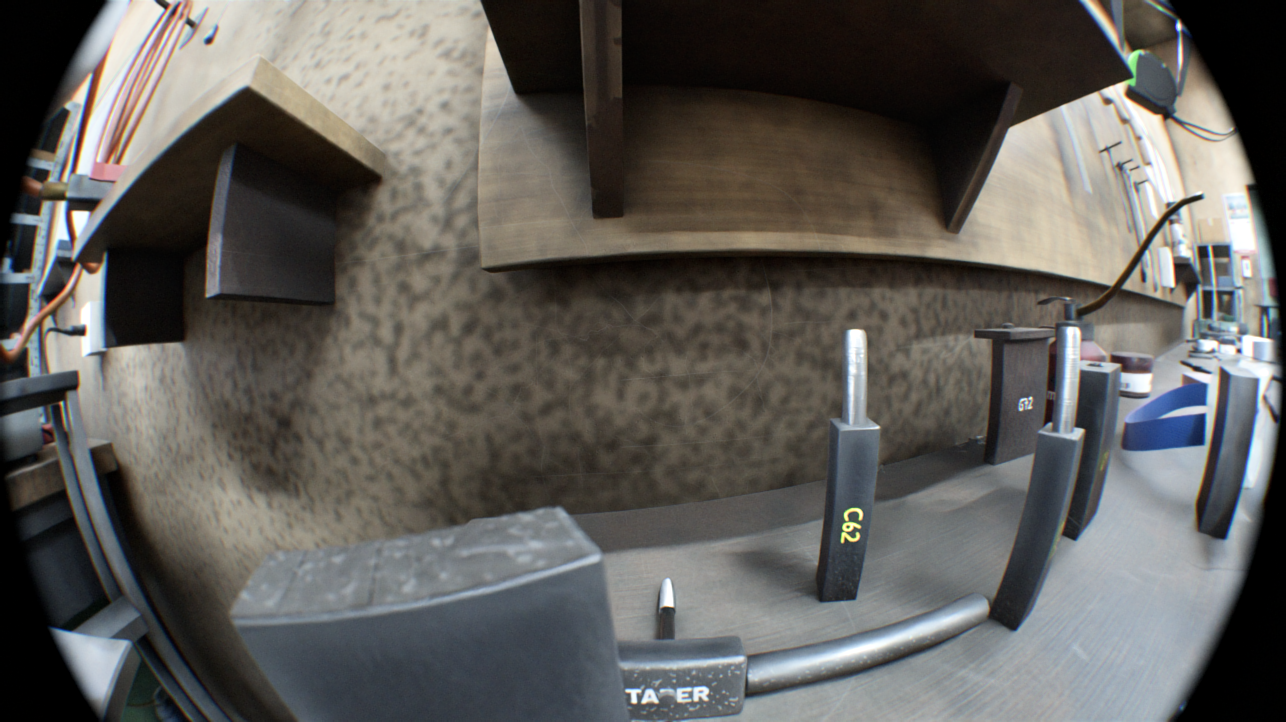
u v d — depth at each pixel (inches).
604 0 3.90
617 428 8.87
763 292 8.86
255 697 8.70
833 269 8.97
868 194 7.51
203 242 6.73
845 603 4.24
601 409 8.80
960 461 7.79
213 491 7.88
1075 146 7.16
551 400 8.68
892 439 9.61
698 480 9.16
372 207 7.82
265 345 7.80
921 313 9.33
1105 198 8.75
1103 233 8.82
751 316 8.89
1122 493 3.37
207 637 8.15
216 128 3.07
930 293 9.31
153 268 5.42
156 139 2.35
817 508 7.18
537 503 8.88
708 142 7.11
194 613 7.99
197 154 3.29
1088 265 8.72
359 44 7.09
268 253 5.33
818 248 7.52
